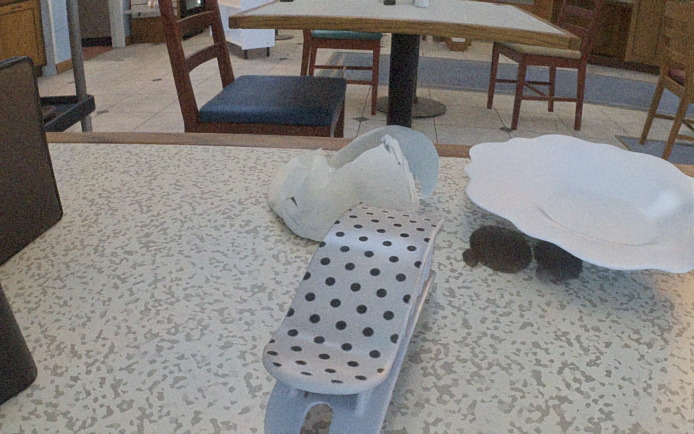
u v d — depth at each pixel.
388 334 0.129
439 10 1.240
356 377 0.114
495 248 0.232
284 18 1.030
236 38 4.349
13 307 0.178
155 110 2.885
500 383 0.159
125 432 0.134
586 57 2.566
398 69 1.398
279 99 1.376
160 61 4.206
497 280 0.211
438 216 0.260
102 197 0.267
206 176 0.294
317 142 0.346
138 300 0.190
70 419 0.135
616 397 0.151
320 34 2.622
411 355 0.171
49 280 0.196
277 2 1.319
